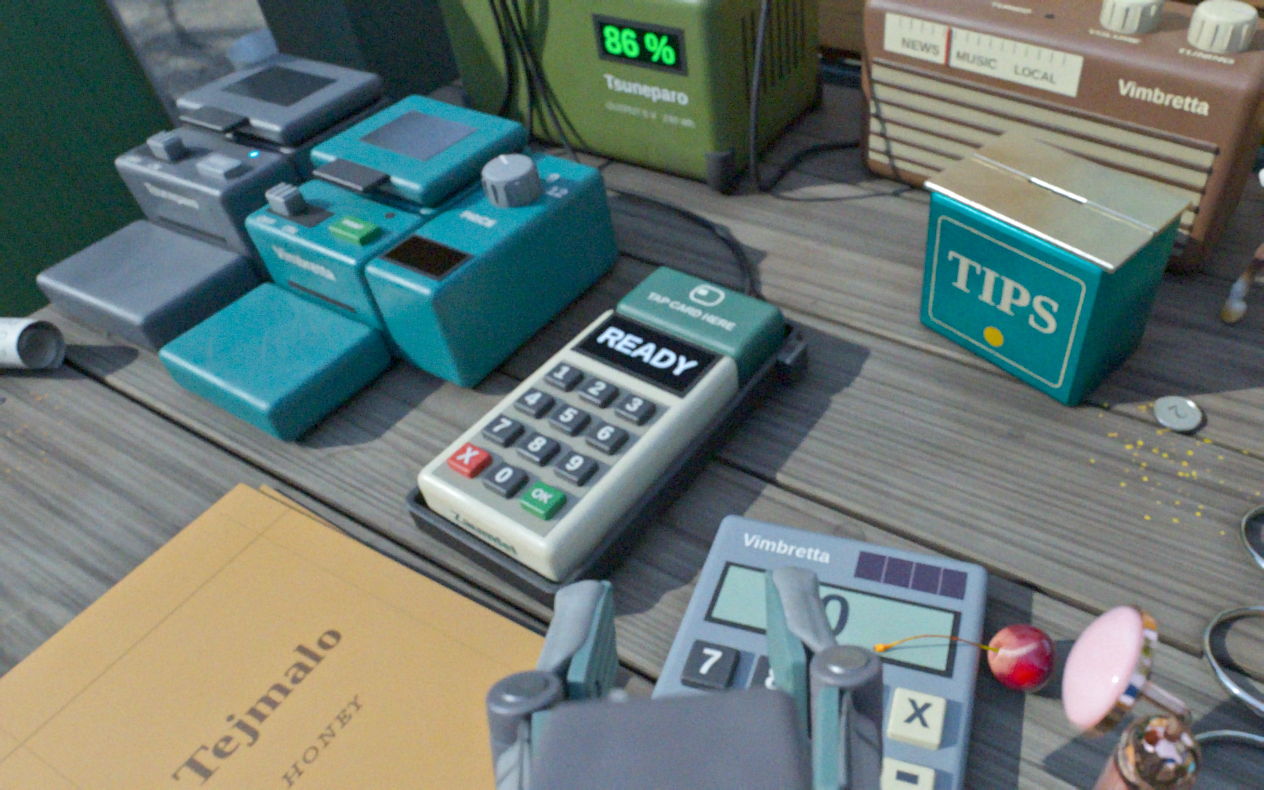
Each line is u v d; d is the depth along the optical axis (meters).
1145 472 0.396
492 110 0.637
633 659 0.337
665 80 0.544
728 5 0.511
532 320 0.467
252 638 0.340
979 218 0.406
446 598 0.351
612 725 0.103
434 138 0.478
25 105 0.685
